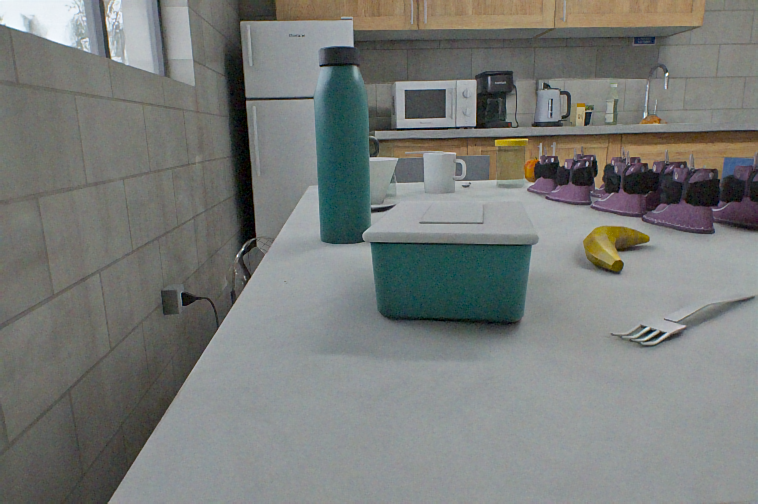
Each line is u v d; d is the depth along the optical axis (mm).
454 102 2835
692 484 220
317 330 403
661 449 244
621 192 899
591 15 2906
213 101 2376
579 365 332
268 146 2649
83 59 1182
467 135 2719
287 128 2636
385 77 3225
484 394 299
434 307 409
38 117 998
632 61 3299
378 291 419
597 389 301
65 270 1074
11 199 908
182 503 216
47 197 1018
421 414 279
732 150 2868
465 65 3240
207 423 276
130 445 1355
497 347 363
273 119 2622
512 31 2978
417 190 1356
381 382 316
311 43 2556
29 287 950
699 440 250
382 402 293
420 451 247
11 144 914
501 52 3237
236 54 2951
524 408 283
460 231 393
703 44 3304
